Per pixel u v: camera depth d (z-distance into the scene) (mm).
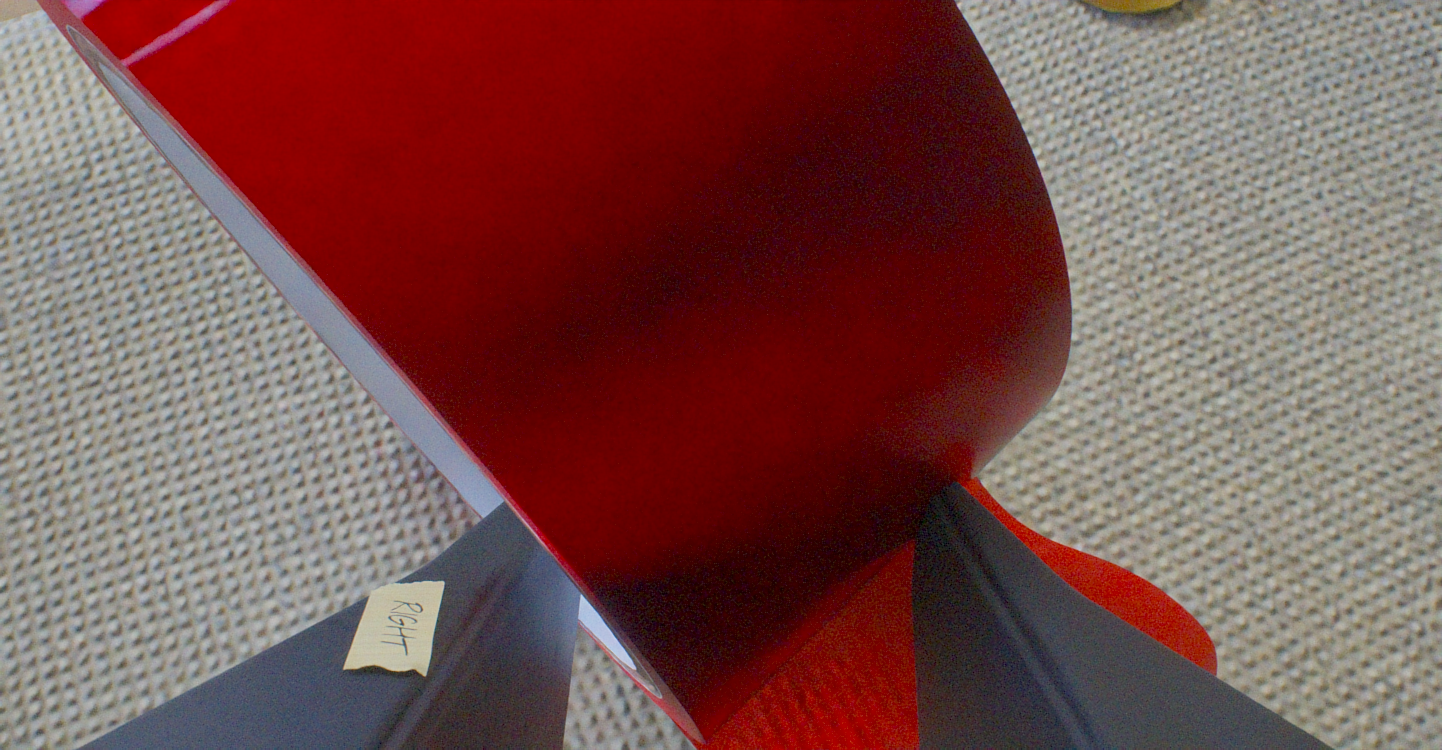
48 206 175
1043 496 161
